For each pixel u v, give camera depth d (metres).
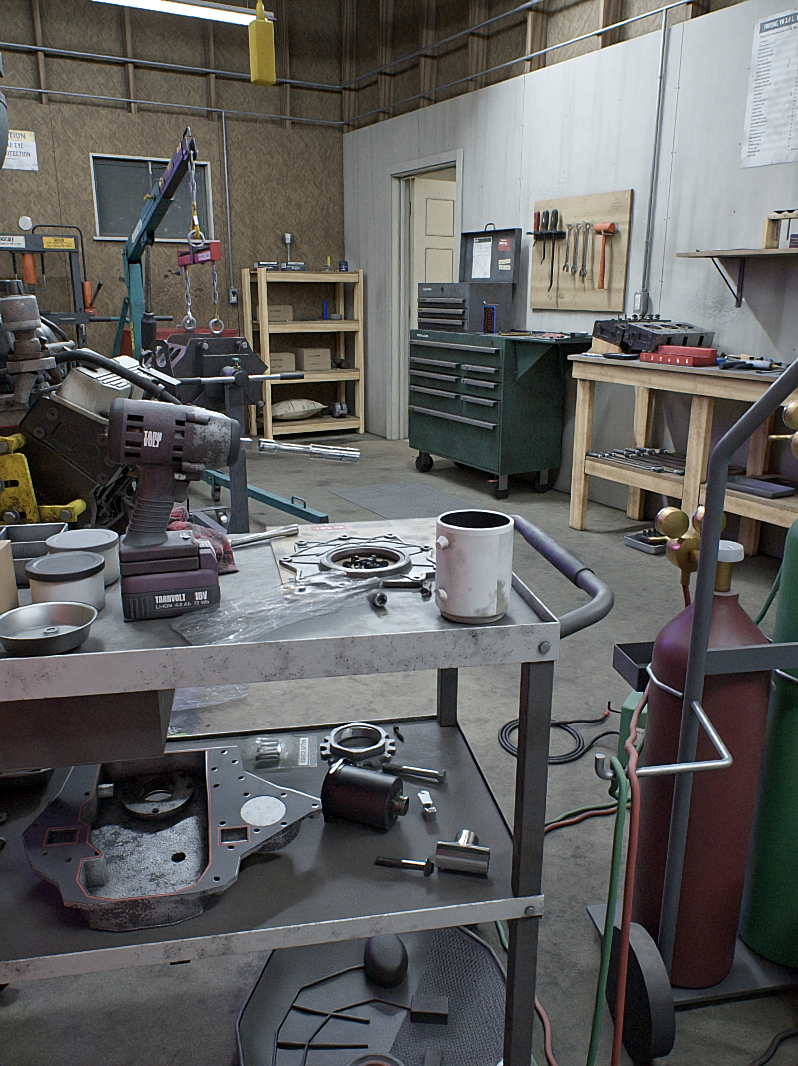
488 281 5.516
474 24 5.428
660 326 4.049
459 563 1.008
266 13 5.284
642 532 4.436
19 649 0.909
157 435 0.985
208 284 6.824
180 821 1.223
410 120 6.175
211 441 1.008
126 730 0.976
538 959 1.613
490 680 2.758
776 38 3.650
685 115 4.111
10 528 1.310
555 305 5.073
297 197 7.014
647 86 4.284
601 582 1.088
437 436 5.515
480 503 5.017
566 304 4.989
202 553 1.043
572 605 3.412
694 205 4.138
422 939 1.611
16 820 1.264
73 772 1.240
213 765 1.270
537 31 4.985
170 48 6.378
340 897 1.107
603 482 4.956
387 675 2.790
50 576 1.020
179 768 1.306
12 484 1.739
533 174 5.111
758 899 1.544
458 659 0.982
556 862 1.886
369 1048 1.416
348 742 1.484
